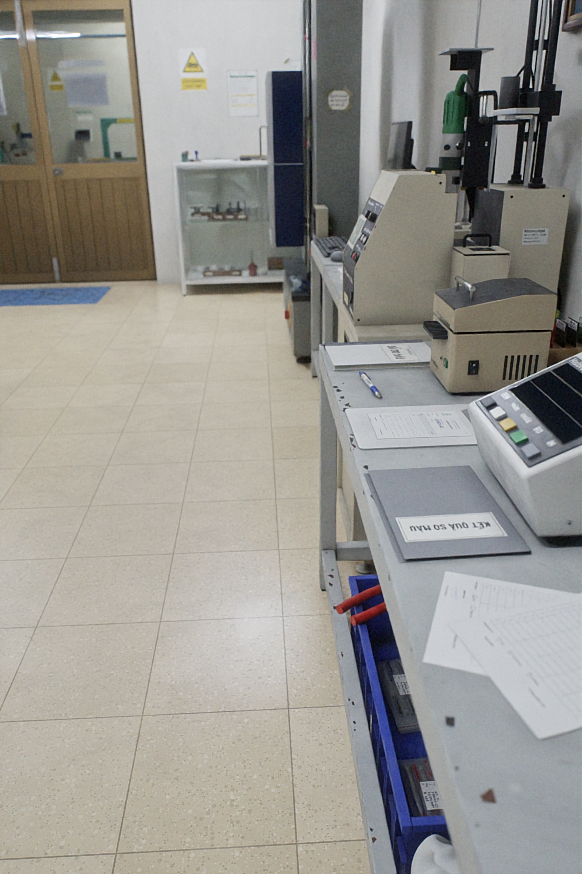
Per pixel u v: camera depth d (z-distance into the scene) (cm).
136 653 158.7
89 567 190.7
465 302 119.4
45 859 113.4
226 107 504.6
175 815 120.5
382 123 407.3
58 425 285.2
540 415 82.4
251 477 239.2
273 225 352.2
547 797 49.2
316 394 314.1
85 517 215.9
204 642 161.8
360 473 96.6
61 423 287.1
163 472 243.9
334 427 160.1
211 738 135.9
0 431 280.3
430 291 163.8
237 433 274.6
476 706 57.1
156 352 379.0
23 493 231.1
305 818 119.6
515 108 150.4
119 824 119.1
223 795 124.1
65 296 515.4
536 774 50.9
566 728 54.7
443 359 125.7
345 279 180.3
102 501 225.2
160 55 489.0
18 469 247.9
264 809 121.4
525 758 52.3
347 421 114.0
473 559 76.8
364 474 96.1
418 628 66.3
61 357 373.4
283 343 391.2
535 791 49.6
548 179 179.0
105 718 141.0
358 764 114.2
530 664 61.4
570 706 56.8
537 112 150.2
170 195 527.3
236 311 463.7
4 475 243.6
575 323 138.5
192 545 200.2
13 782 127.2
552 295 116.8
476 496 88.9
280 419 287.3
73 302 496.1
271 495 227.1
